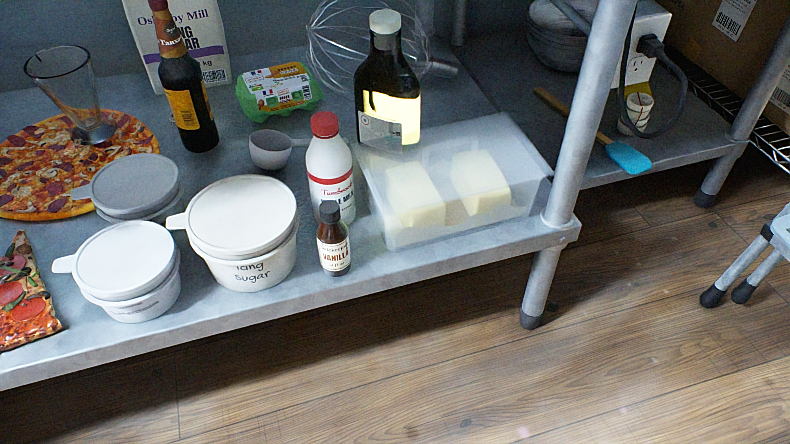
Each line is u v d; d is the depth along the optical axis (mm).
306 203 983
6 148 1072
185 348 1140
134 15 1085
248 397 1068
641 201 1410
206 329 838
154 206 876
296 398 1065
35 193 994
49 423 1040
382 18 892
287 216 816
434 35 1365
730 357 1119
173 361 1121
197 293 855
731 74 1409
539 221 950
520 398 1062
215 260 792
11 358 785
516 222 949
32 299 838
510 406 1052
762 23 1303
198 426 1032
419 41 1347
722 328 1163
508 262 1282
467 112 1157
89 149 1071
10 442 1018
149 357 1127
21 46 1284
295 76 1139
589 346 1136
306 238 928
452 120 1139
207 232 797
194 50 1157
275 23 1417
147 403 1063
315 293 858
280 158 1009
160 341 825
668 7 1547
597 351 1128
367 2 1451
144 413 1050
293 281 869
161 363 1118
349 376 1095
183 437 1019
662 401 1058
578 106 789
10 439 1022
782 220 985
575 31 1494
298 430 1024
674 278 1249
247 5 1367
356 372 1100
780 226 978
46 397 1074
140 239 816
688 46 1513
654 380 1086
